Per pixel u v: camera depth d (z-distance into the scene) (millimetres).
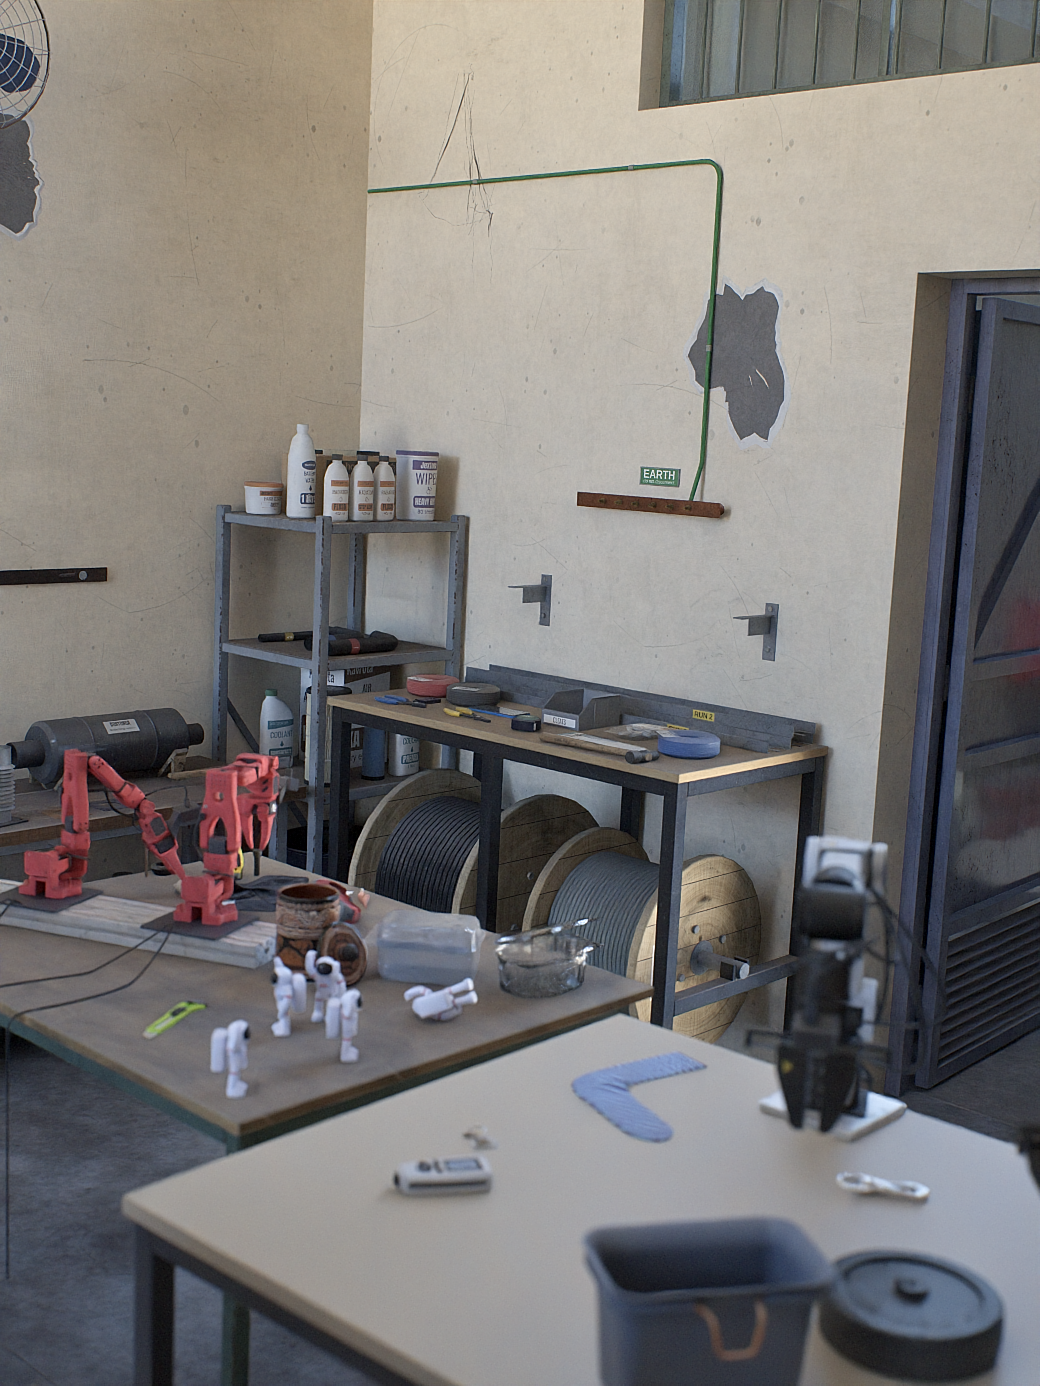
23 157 4466
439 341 5157
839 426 4206
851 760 4259
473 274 5035
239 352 5057
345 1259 1763
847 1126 2136
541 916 4301
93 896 3031
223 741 5141
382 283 5312
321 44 5117
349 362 5369
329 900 2749
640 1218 1886
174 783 4729
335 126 5199
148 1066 2371
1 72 4055
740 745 4187
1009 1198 1981
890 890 4339
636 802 4702
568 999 2733
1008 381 4340
